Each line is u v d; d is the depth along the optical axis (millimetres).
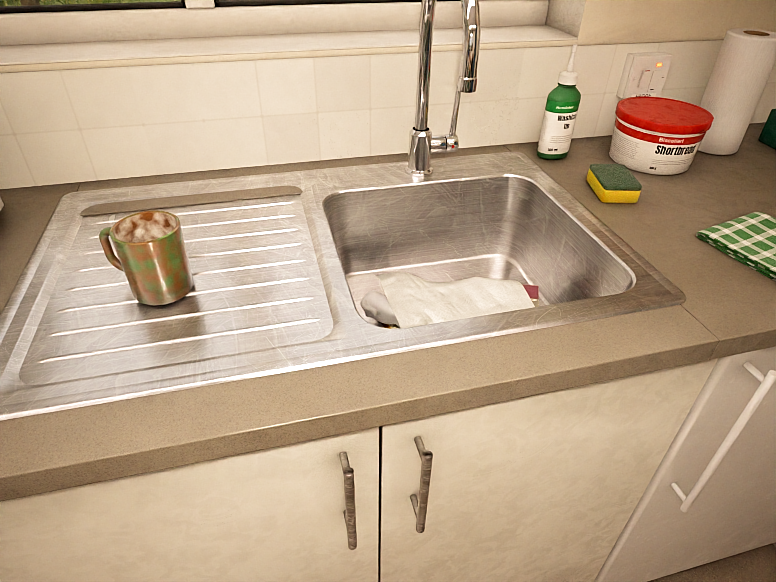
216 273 720
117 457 482
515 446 710
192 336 614
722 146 1063
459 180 960
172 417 517
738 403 802
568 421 707
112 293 681
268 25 980
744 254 754
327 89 944
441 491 731
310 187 921
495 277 1008
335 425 534
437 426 638
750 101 1008
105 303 660
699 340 621
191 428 507
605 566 1092
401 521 753
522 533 880
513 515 832
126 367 576
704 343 618
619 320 648
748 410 737
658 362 616
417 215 976
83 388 542
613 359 593
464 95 1017
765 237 800
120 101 870
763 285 712
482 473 730
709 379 750
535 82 1038
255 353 588
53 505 549
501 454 713
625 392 700
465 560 886
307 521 690
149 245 603
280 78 913
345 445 614
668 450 854
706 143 1073
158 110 893
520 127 1089
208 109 913
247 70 892
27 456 478
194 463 565
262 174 958
